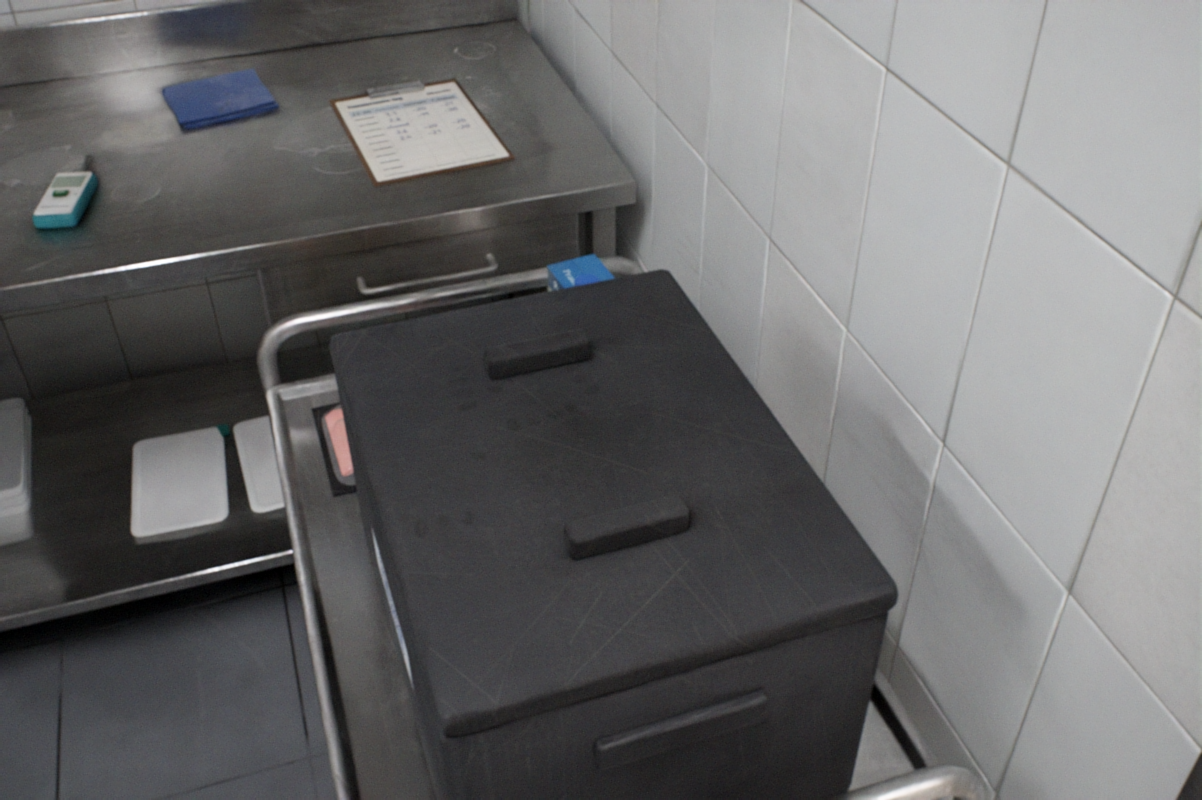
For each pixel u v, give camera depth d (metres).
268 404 1.481
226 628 2.245
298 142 1.906
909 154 1.097
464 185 1.790
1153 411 0.852
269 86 2.073
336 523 1.333
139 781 1.990
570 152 1.870
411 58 2.160
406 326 1.163
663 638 0.858
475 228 1.758
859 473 1.336
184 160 1.862
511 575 0.907
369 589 1.256
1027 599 1.060
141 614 2.274
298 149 1.887
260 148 1.891
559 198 1.772
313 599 1.230
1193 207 0.776
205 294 2.481
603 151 1.871
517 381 1.093
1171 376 0.827
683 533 0.940
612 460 1.008
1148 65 0.788
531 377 1.098
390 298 1.505
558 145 1.889
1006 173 0.965
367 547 1.303
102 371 2.514
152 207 1.748
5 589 2.034
